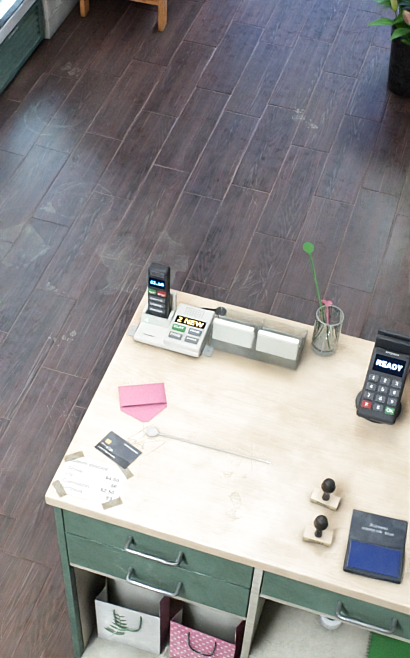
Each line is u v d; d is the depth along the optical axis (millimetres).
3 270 3679
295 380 2228
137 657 2644
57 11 4649
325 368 2254
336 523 1997
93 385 3352
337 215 3945
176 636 2534
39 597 2856
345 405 2189
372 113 4382
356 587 1909
